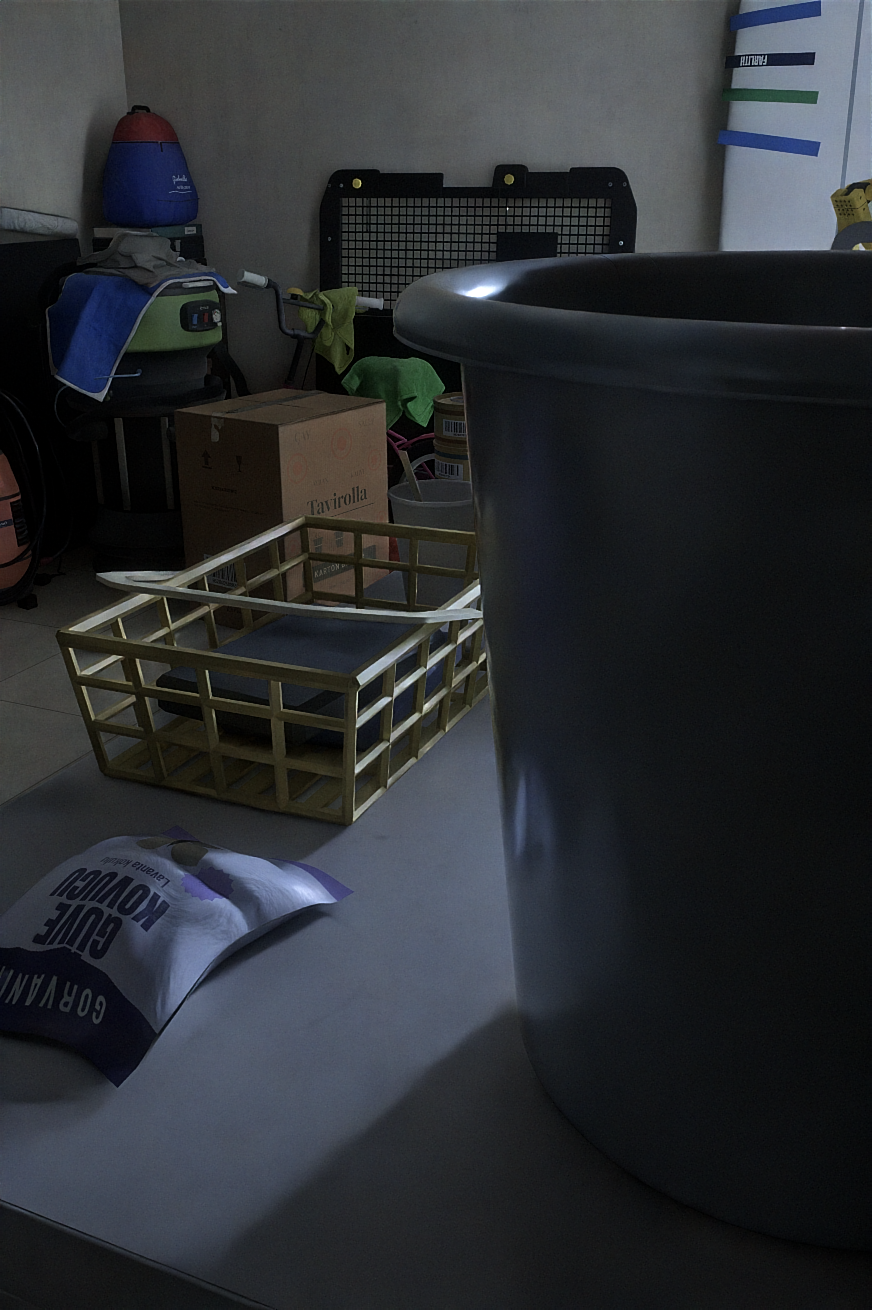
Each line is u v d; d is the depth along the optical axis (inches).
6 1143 16.71
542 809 14.76
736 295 19.38
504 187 158.43
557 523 12.88
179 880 20.63
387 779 25.76
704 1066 14.10
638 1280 14.57
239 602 23.96
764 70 137.79
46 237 167.68
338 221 168.94
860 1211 14.20
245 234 177.18
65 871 21.13
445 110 159.87
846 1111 13.62
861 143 135.56
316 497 135.98
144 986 18.93
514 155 158.09
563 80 152.75
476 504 14.90
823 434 10.72
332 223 169.37
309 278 175.27
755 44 137.62
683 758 12.69
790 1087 13.69
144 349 144.82
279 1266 14.80
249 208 175.62
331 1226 15.35
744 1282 14.53
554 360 11.14
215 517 138.26
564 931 15.08
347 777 24.01
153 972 19.10
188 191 173.13
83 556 169.28
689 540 11.73
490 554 14.56
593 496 12.32
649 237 154.50
